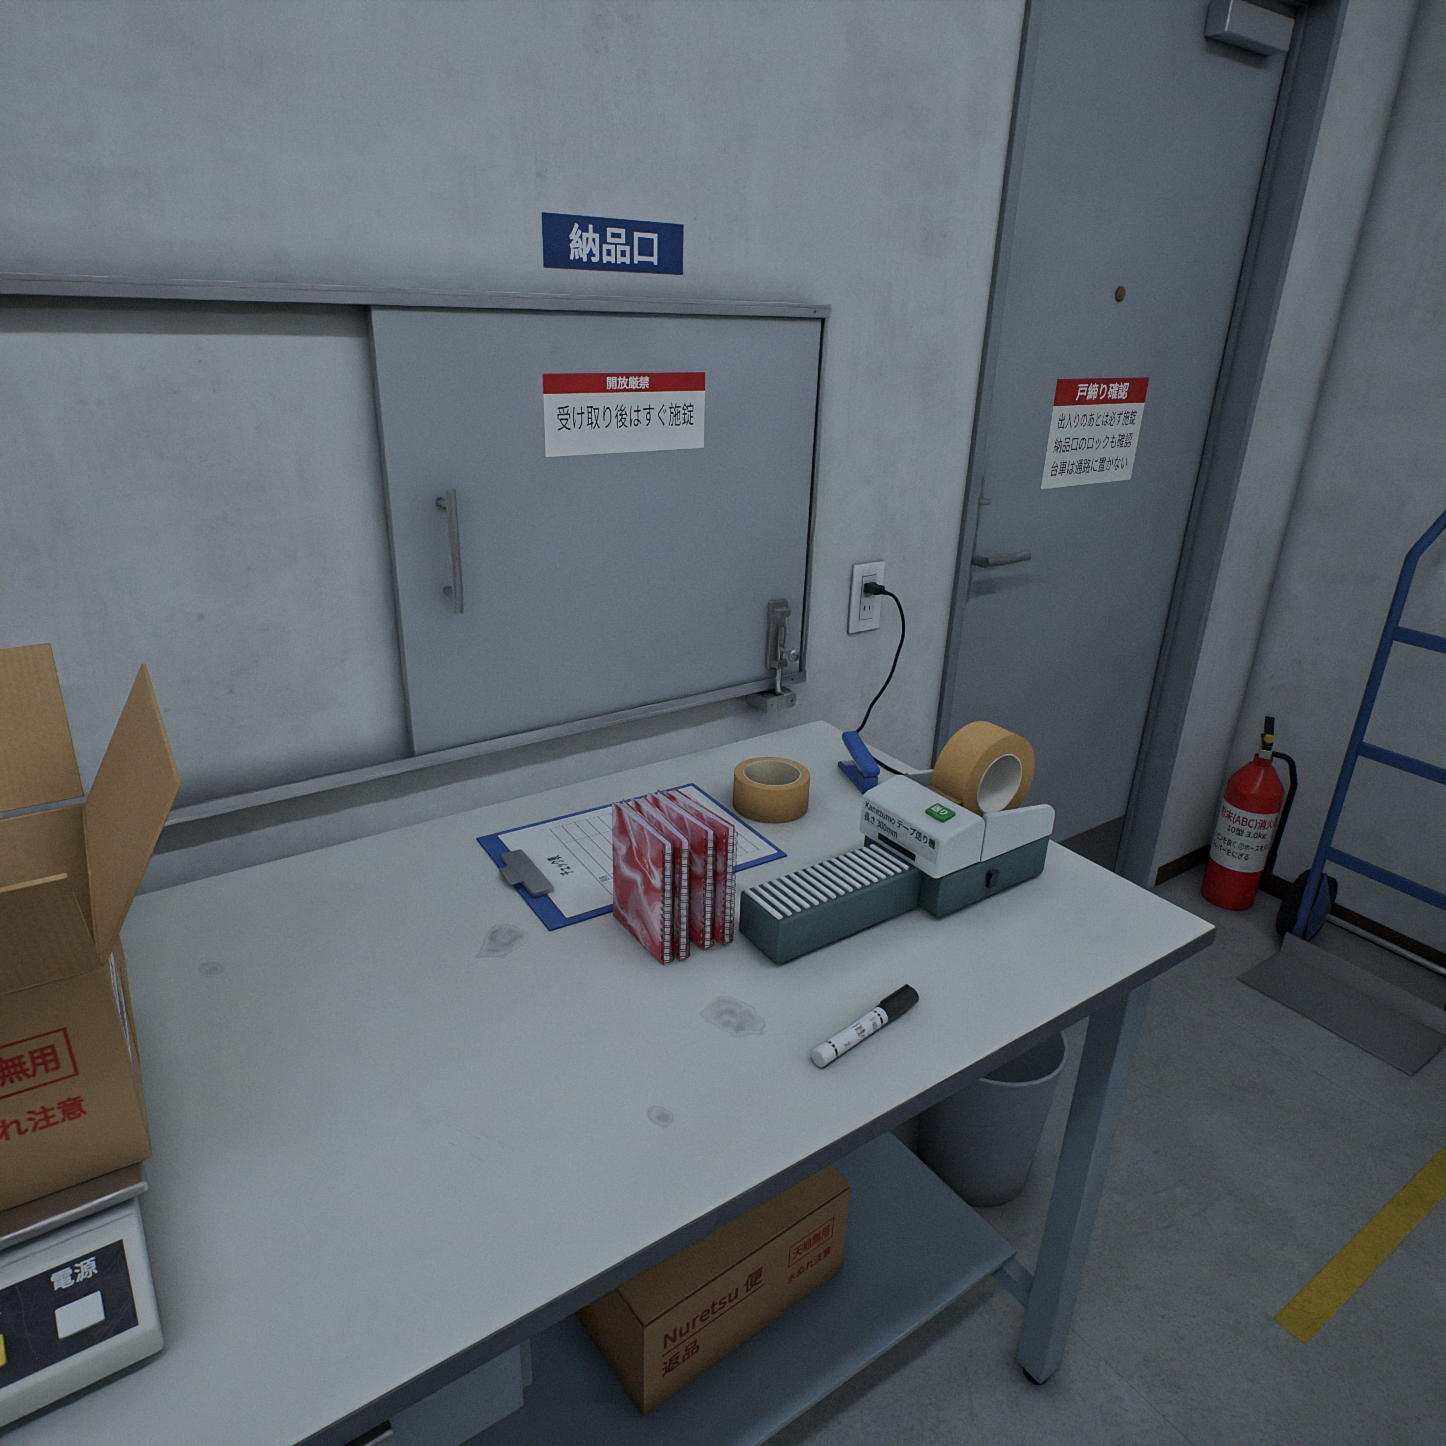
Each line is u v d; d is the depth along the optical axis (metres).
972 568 1.932
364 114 1.037
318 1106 0.831
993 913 1.133
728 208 1.310
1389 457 2.253
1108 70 1.708
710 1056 0.902
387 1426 0.639
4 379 0.940
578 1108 0.839
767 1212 1.305
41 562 1.005
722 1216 0.760
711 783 1.416
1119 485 2.124
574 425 1.256
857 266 1.460
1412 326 2.167
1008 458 1.892
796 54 1.293
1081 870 1.228
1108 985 1.019
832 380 1.503
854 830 1.303
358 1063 0.879
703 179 1.276
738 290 1.359
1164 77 1.792
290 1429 0.595
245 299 1.000
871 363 1.536
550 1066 0.884
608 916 1.102
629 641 1.414
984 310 1.635
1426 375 2.164
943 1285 1.400
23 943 0.558
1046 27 1.600
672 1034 0.928
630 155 1.212
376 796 1.301
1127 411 2.054
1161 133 1.836
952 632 1.844
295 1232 0.720
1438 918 2.356
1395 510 2.264
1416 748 2.324
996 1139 1.636
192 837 1.183
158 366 1.007
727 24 1.227
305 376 1.087
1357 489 2.320
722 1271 1.224
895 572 1.720
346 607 1.197
